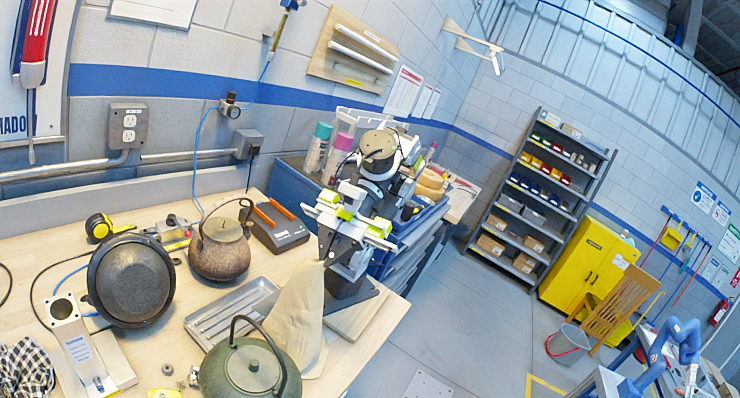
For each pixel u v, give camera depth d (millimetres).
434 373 1574
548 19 2760
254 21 737
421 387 1440
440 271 2770
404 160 489
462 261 3140
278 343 479
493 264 3366
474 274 2962
